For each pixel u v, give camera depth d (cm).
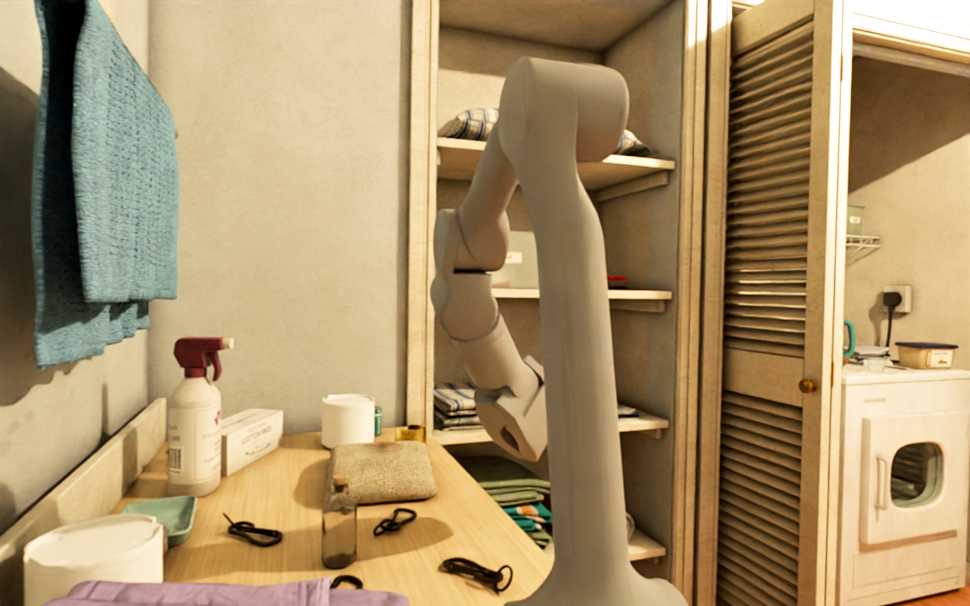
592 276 34.9
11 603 49.0
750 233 149.0
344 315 124.0
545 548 152.7
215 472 85.2
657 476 158.0
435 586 59.2
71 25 50.9
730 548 156.7
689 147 150.0
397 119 126.6
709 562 155.7
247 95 116.7
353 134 123.7
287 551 66.4
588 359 33.9
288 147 119.5
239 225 116.9
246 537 68.8
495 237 55.8
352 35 123.0
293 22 119.1
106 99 47.8
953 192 239.3
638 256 167.4
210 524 73.5
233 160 116.2
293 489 86.6
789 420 139.2
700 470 153.4
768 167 144.9
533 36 175.7
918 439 209.0
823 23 129.5
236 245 116.8
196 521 74.4
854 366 231.4
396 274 127.4
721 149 153.3
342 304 123.9
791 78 137.5
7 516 56.1
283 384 120.4
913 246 254.4
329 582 39.3
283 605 37.0
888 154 265.3
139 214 60.5
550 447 34.7
